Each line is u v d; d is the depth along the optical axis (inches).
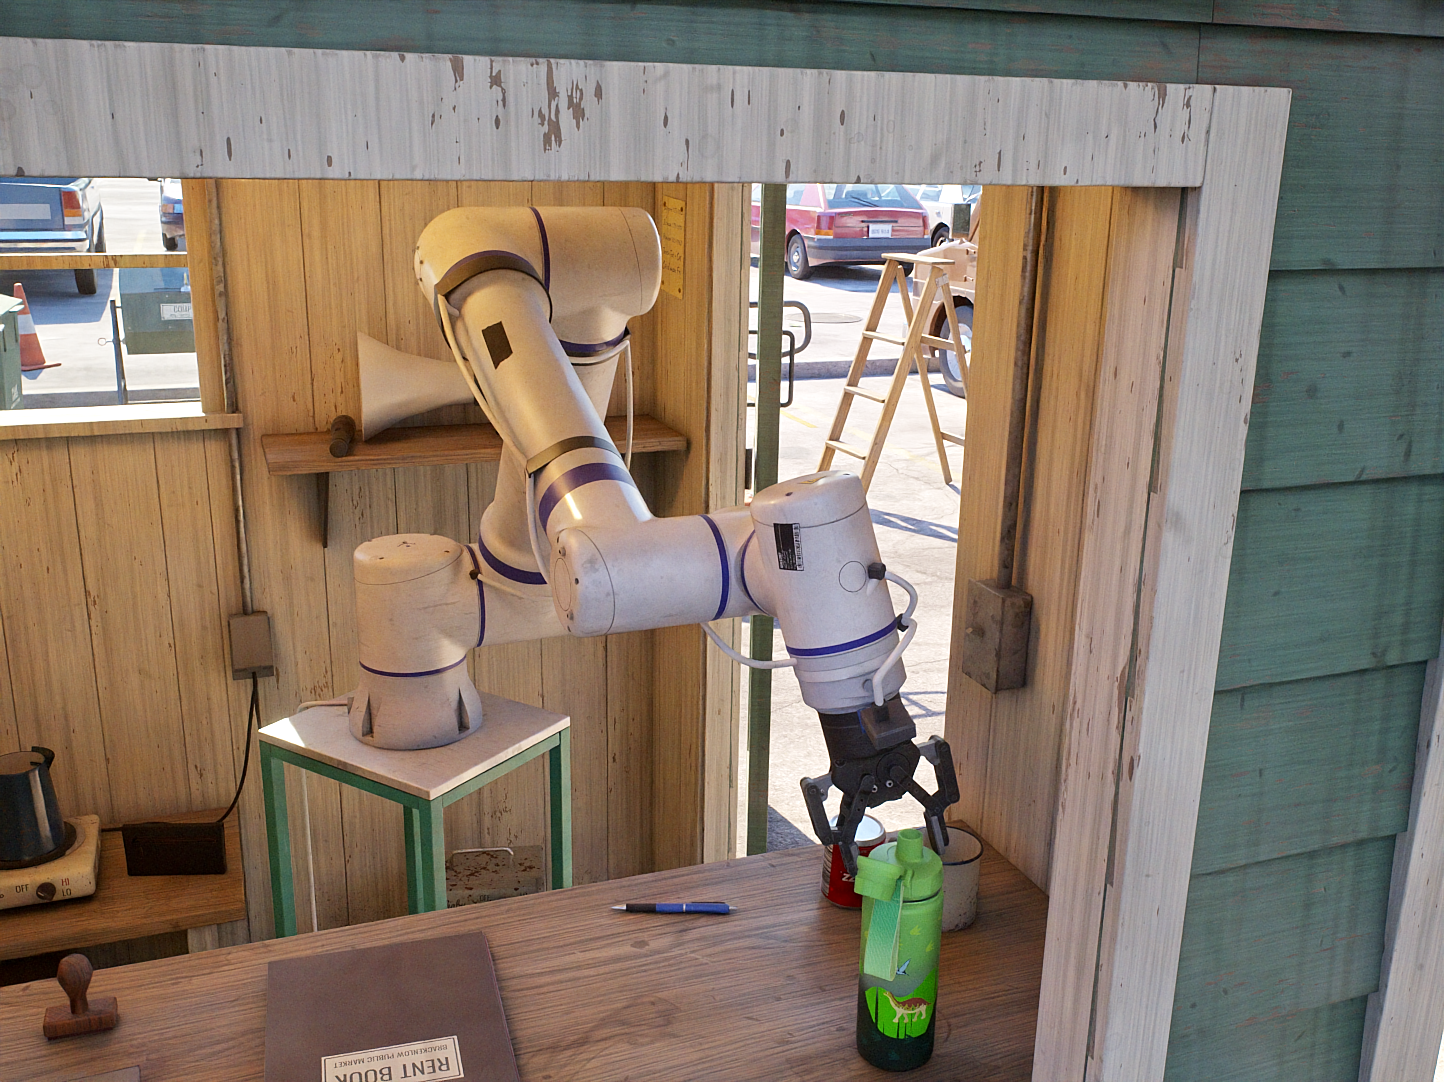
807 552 44.55
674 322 103.61
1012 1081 49.16
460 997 51.79
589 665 114.53
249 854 108.46
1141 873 38.68
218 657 103.33
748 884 61.92
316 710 83.89
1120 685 37.89
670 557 47.41
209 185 93.30
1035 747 61.63
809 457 311.68
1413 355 37.77
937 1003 53.56
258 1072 48.89
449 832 114.15
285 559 103.10
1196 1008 41.67
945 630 201.55
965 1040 51.37
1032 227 56.84
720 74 28.14
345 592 105.43
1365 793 41.78
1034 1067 43.89
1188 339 34.19
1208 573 36.52
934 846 48.79
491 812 115.03
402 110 26.14
